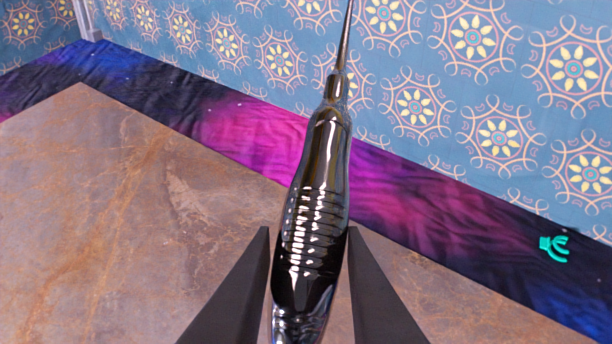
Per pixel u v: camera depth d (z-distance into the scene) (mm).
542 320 481
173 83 907
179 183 670
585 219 567
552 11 467
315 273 177
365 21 627
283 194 650
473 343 465
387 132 707
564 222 590
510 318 486
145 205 635
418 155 692
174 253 568
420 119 656
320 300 175
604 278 521
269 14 728
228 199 643
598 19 439
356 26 640
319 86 744
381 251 567
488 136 601
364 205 632
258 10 738
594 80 475
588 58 467
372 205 632
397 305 135
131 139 759
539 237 579
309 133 202
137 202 640
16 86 927
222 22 805
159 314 498
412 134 679
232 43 818
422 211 621
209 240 584
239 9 763
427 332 478
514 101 552
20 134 780
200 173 687
